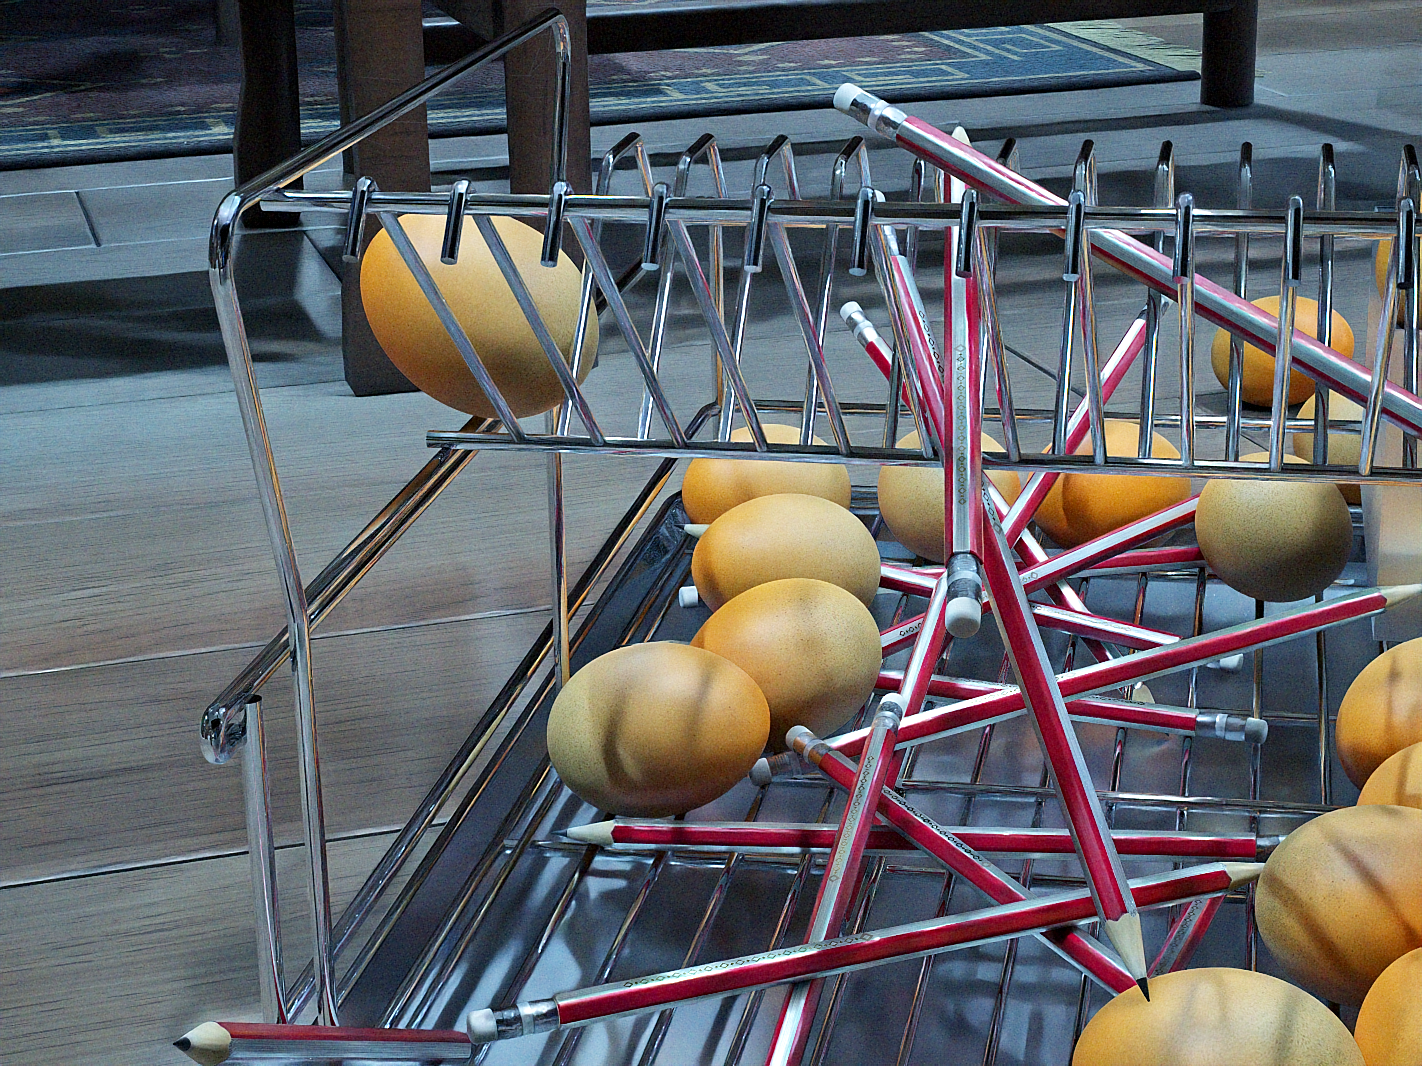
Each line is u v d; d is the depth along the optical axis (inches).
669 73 73.53
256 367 46.84
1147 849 25.50
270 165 57.18
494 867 26.70
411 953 25.78
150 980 26.01
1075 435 33.09
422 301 23.43
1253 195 58.35
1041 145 64.12
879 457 22.74
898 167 62.02
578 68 44.52
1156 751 30.48
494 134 66.87
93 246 56.12
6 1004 25.62
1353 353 46.19
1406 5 83.86
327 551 37.66
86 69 76.30
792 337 48.03
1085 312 19.65
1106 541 32.24
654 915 26.95
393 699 32.53
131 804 29.83
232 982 25.94
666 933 26.58
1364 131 64.94
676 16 63.36
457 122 67.40
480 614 35.21
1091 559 32.04
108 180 62.48
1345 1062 19.95
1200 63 73.90
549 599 35.66
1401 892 22.50
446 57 62.08
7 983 26.01
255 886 20.18
